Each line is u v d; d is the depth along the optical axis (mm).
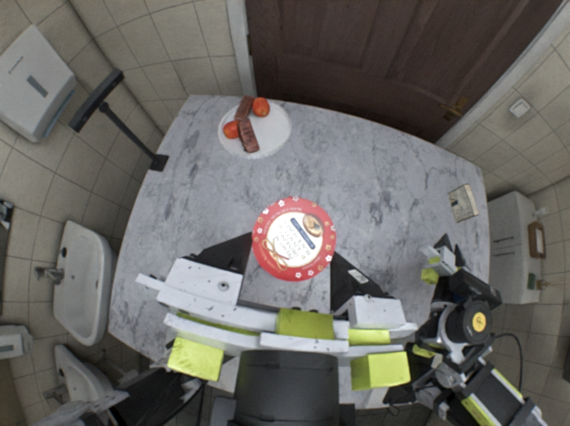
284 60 592
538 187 622
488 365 150
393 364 82
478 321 157
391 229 516
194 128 599
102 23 318
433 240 508
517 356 498
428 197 545
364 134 600
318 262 161
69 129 476
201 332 79
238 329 94
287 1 367
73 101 442
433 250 280
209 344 89
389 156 580
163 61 594
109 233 871
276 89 743
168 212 520
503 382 110
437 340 202
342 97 714
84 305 561
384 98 653
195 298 91
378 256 496
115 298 444
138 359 1090
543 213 559
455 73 413
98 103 259
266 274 482
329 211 527
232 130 535
